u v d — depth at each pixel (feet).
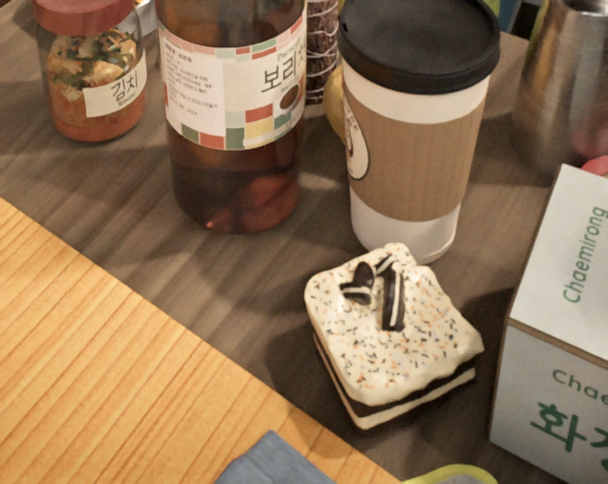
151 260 1.986
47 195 2.174
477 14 1.760
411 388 1.559
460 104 1.667
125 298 1.902
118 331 1.840
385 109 1.698
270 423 1.653
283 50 1.786
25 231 2.078
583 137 1.984
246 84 1.788
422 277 1.710
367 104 1.728
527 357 1.457
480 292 1.839
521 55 2.402
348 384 1.560
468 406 1.653
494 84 2.323
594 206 1.608
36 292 1.938
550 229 1.578
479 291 1.841
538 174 2.071
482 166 2.106
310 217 2.036
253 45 1.746
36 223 2.094
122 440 1.656
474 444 1.598
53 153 2.288
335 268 1.757
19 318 1.890
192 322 1.850
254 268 1.941
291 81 1.843
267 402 1.686
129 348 1.806
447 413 1.647
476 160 2.123
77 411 1.711
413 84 1.630
